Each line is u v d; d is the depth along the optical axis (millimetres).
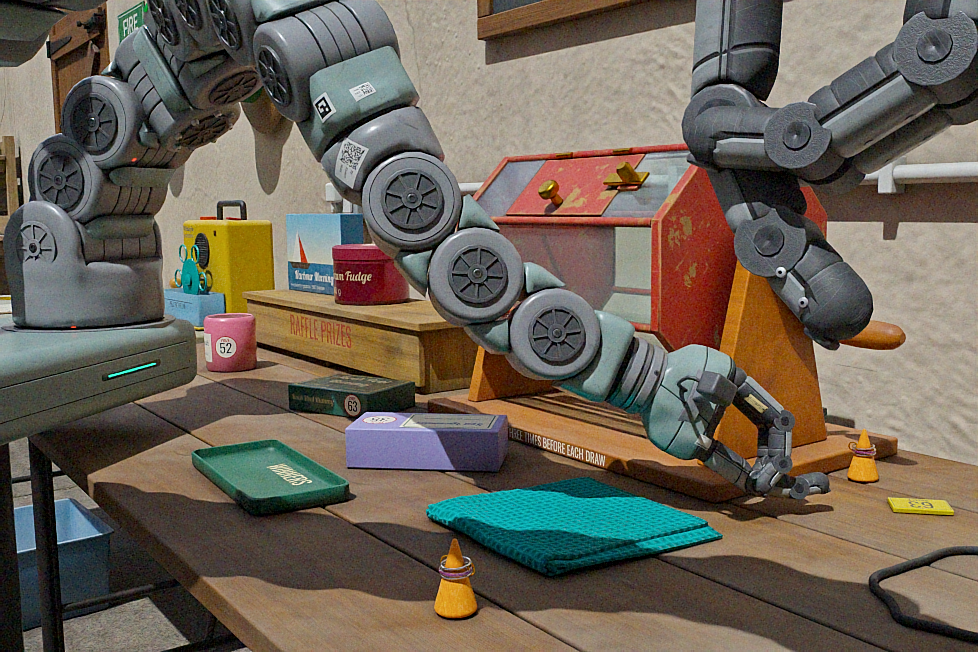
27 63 4652
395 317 1351
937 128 240
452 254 745
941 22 213
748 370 890
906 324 1064
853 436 983
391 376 1365
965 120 243
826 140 226
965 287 1007
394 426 951
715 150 242
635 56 1366
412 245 744
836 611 610
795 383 931
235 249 2044
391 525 784
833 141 227
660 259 857
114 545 2906
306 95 751
